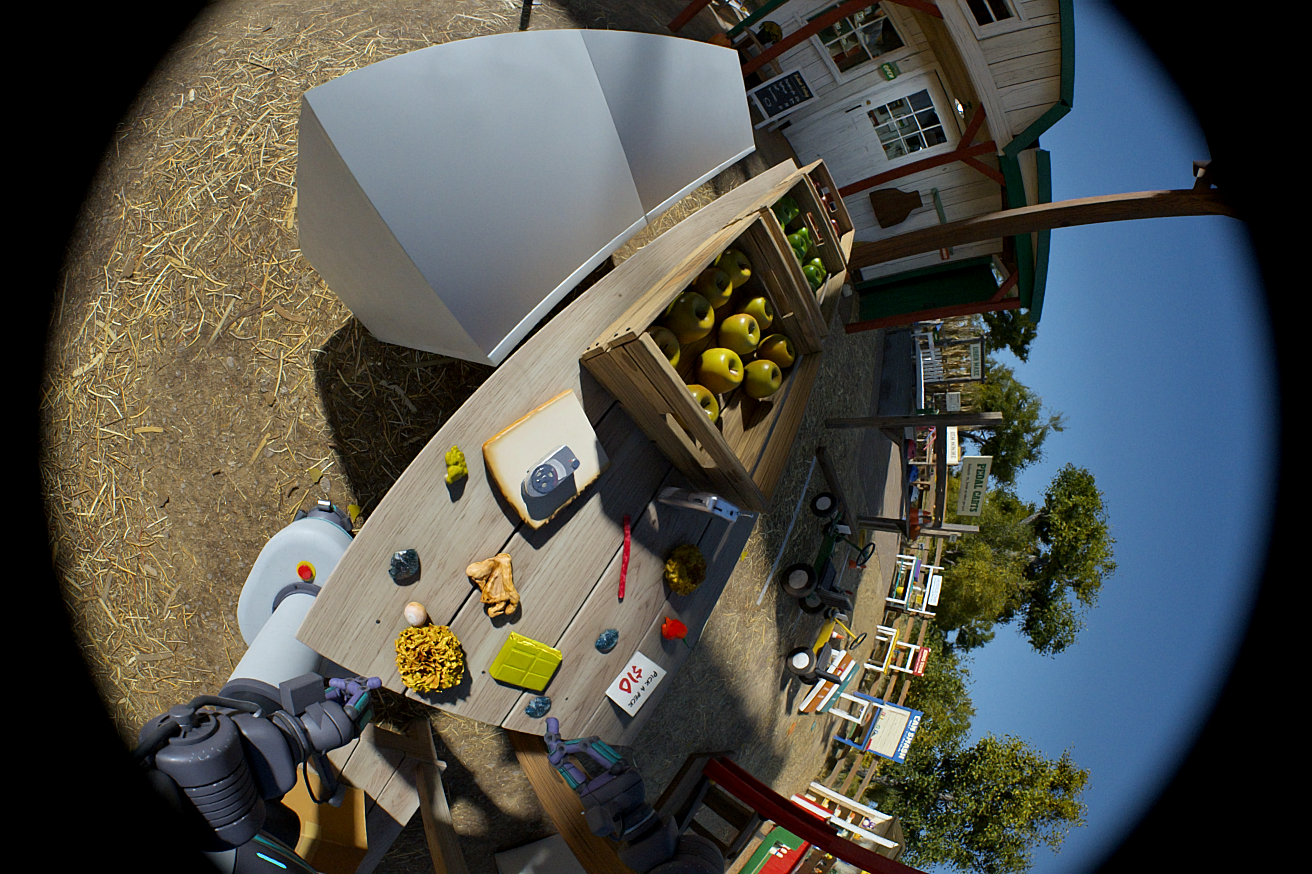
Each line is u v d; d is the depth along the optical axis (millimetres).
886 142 2296
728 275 527
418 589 260
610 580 423
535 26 864
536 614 348
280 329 493
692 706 1531
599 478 419
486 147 234
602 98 318
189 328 274
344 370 637
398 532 254
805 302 636
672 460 491
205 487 327
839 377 3092
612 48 283
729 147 669
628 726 426
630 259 458
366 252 254
